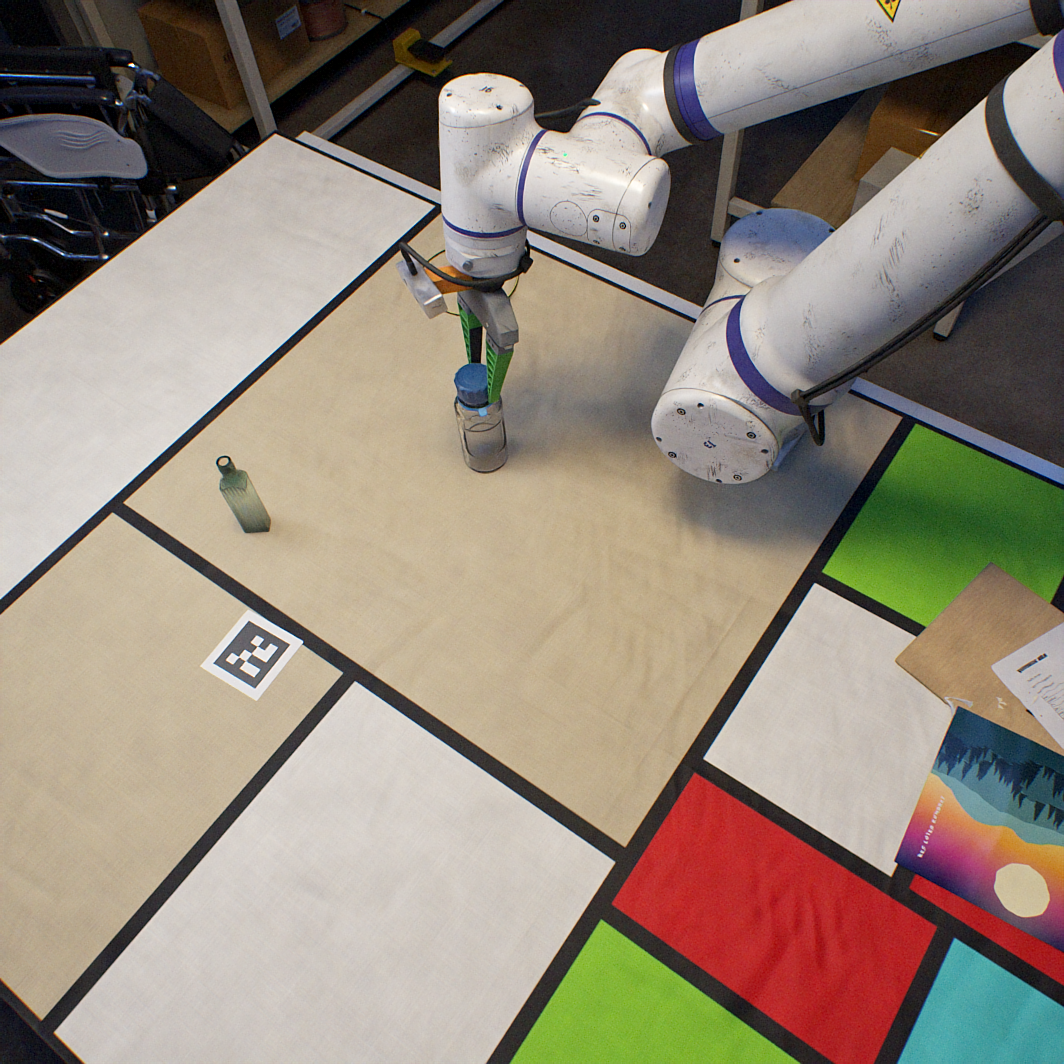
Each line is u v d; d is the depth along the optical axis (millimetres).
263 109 2706
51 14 2860
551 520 1327
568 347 1498
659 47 3417
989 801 1092
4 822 1136
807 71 900
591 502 1340
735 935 1031
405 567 1298
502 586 1275
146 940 1058
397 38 3233
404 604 1268
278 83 3086
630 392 1443
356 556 1311
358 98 3188
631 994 1006
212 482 1390
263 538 1334
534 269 1595
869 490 1329
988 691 1160
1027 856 1059
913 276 849
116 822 1130
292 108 3327
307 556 1315
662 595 1256
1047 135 711
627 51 3413
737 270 1153
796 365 995
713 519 1316
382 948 1041
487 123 948
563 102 3271
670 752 1143
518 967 1025
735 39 934
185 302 1593
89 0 2857
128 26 3065
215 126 2420
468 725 1173
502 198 996
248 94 2672
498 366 1179
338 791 1137
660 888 1061
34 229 2743
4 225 3065
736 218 2918
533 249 1621
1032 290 2700
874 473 1344
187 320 1570
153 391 1490
